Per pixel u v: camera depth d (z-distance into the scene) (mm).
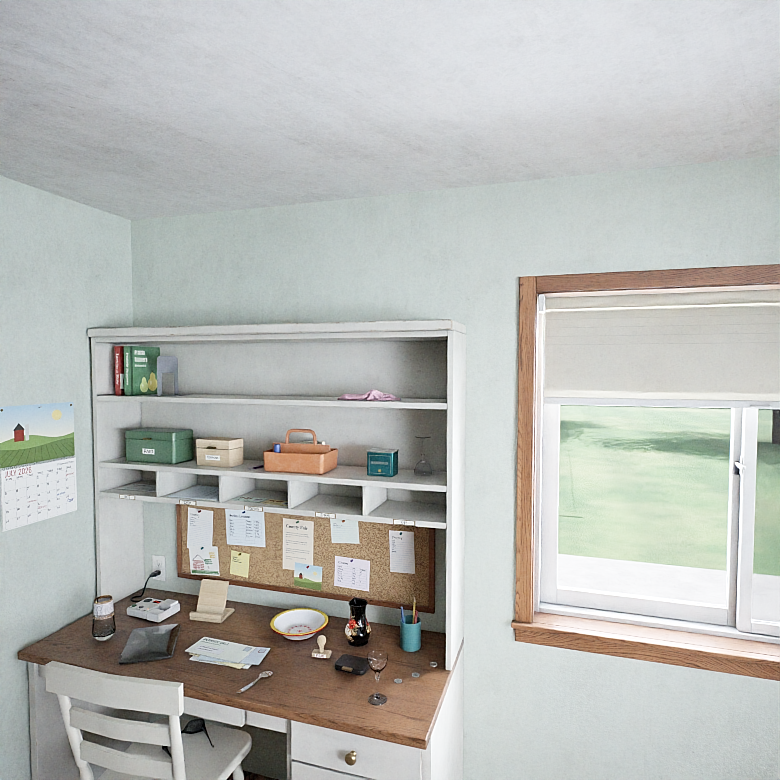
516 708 1984
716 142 1569
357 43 1092
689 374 1789
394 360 2059
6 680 1899
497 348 1948
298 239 2167
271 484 2245
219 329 1984
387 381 2071
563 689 1930
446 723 1728
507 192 1913
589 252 1840
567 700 1927
